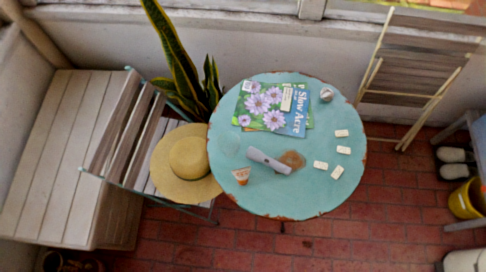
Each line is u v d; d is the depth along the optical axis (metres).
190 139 1.225
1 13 1.124
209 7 1.178
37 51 1.353
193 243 1.546
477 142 1.369
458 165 1.679
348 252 1.528
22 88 1.282
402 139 1.690
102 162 0.946
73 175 1.182
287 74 1.184
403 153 1.780
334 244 1.547
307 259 1.514
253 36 1.281
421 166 1.746
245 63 1.464
